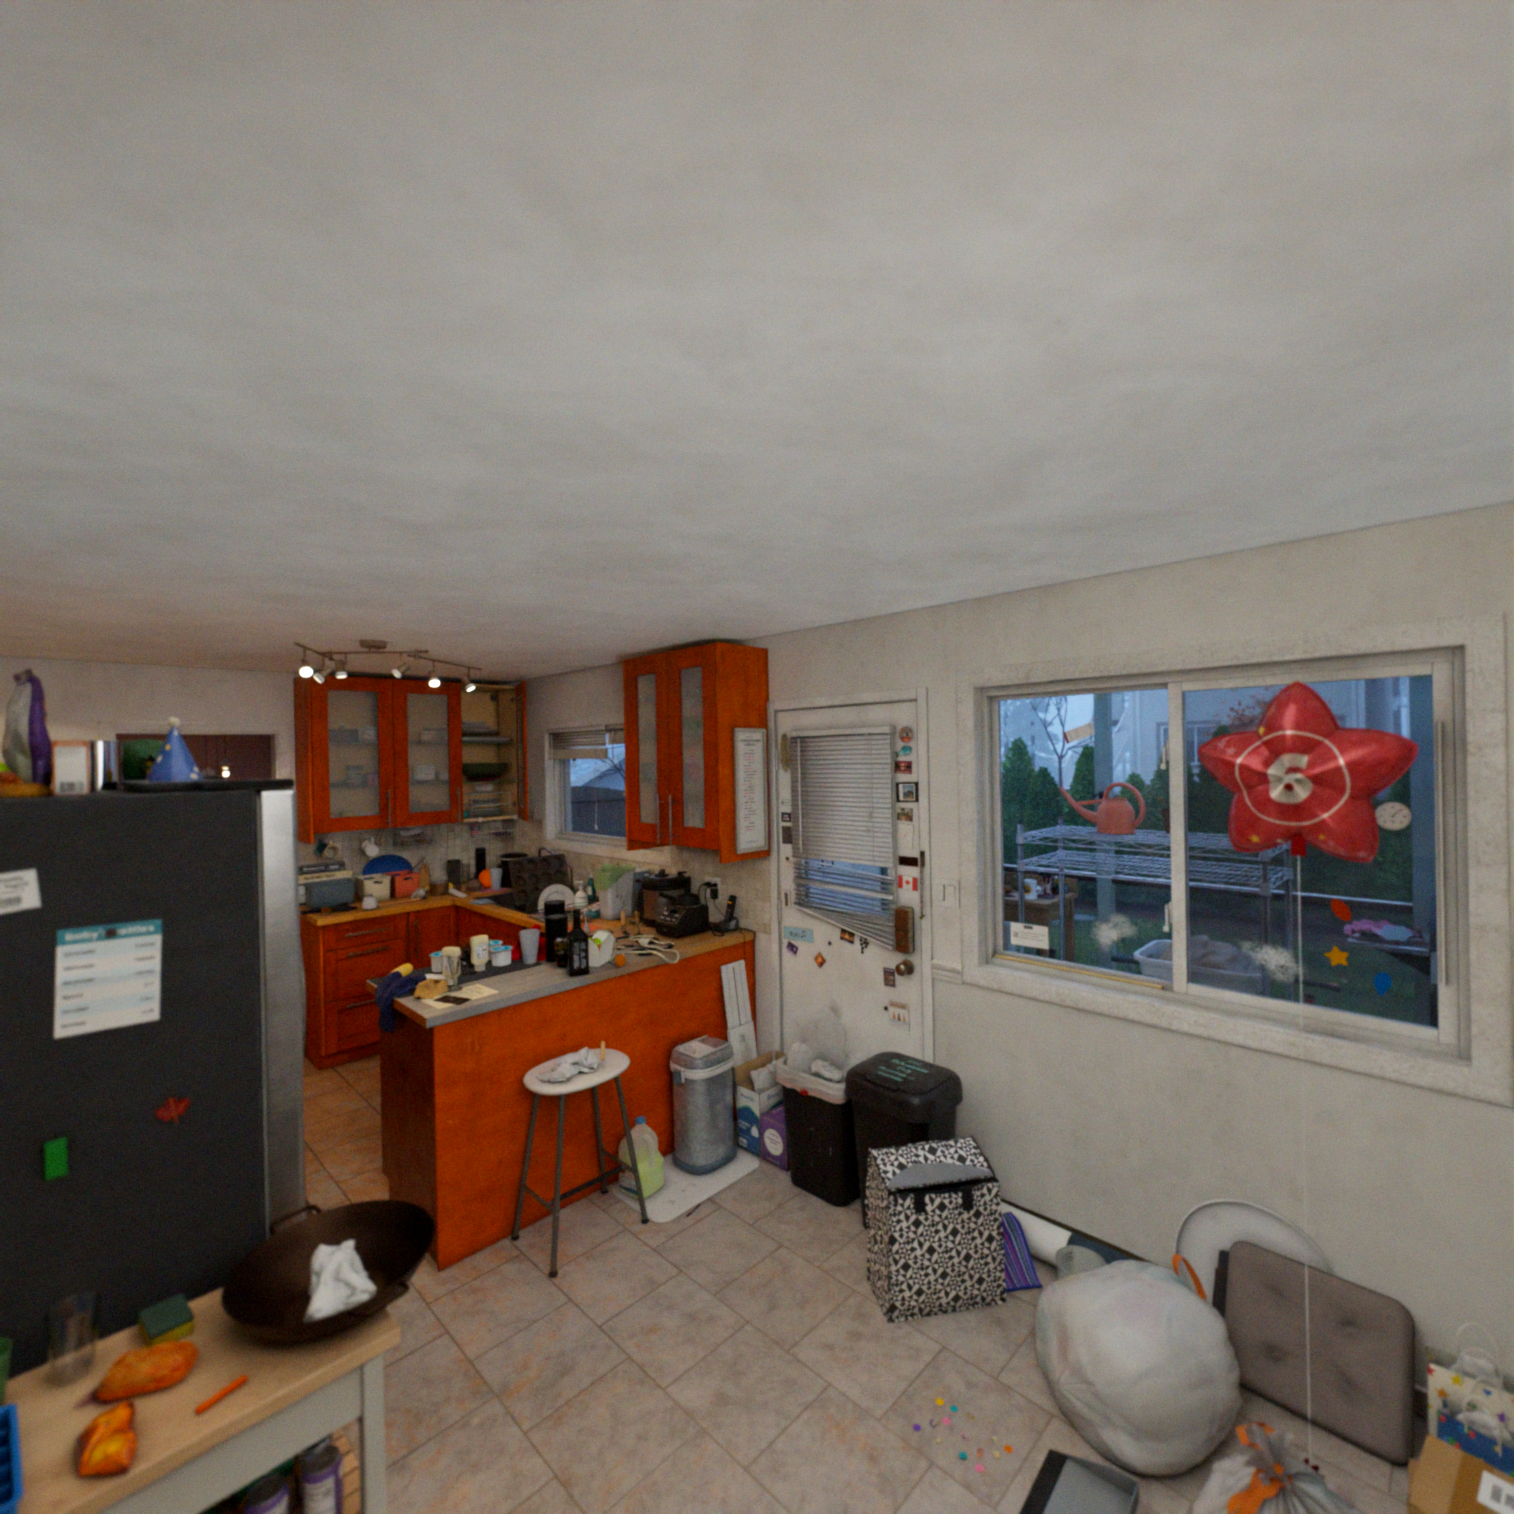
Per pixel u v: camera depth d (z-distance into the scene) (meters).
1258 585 2.191
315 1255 1.425
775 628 3.409
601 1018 3.077
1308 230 0.841
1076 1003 2.575
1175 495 1.716
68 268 0.864
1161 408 1.275
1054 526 1.936
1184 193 0.781
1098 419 1.313
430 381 1.137
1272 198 0.791
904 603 2.896
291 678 4.707
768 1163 3.238
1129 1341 1.848
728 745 3.436
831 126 0.689
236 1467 1.192
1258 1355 2.039
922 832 3.009
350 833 4.937
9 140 0.687
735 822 3.455
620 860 4.560
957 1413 1.996
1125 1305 1.931
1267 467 1.555
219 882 1.527
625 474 1.525
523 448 1.388
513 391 1.173
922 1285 2.330
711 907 3.959
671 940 3.573
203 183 0.742
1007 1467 1.843
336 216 0.791
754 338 1.037
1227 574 2.247
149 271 0.872
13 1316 1.305
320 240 0.826
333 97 0.649
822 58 0.622
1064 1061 2.625
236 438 1.322
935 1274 2.337
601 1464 1.872
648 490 1.618
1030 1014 2.712
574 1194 2.715
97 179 0.735
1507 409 1.305
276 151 0.705
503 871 5.108
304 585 2.417
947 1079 2.705
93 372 1.092
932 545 2.092
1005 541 2.066
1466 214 0.820
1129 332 1.040
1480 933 1.858
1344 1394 1.917
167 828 1.467
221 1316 1.386
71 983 1.364
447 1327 2.335
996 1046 2.810
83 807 1.379
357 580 2.364
